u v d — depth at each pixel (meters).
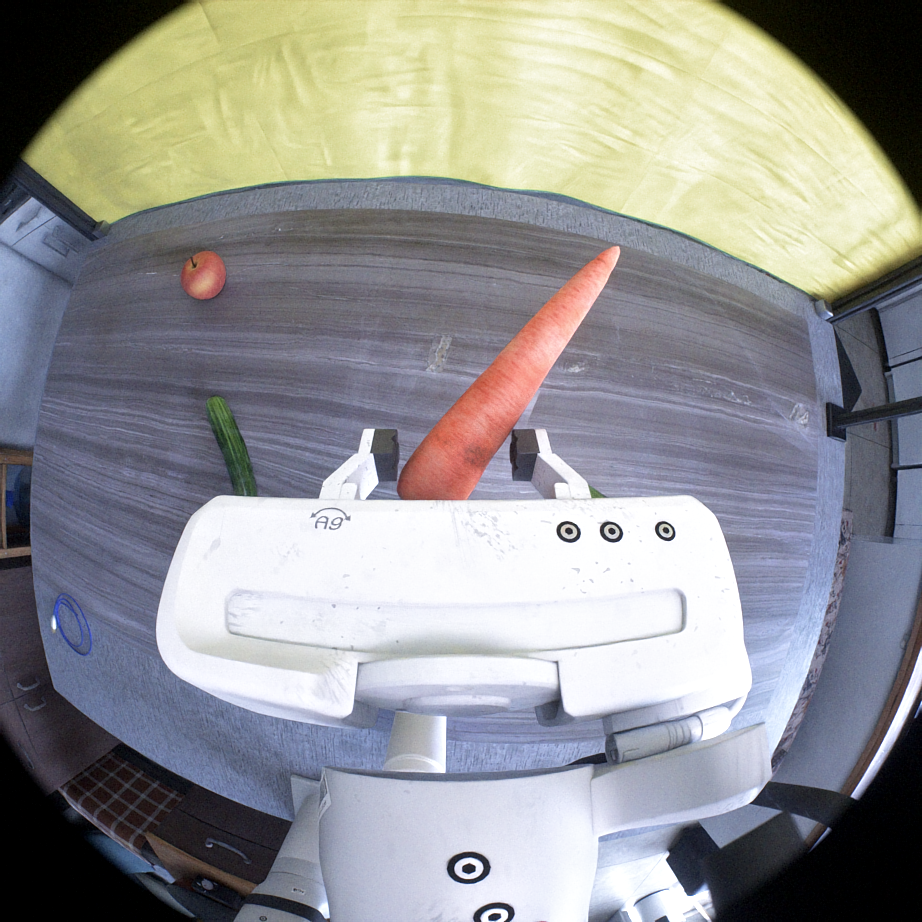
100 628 0.411
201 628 0.093
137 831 0.576
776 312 0.455
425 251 0.451
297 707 0.077
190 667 0.079
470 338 0.444
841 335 1.290
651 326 0.448
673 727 0.087
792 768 0.705
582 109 0.293
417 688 0.083
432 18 0.189
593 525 0.124
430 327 0.444
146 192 0.408
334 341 0.442
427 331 0.444
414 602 0.107
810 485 0.437
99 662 0.406
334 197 0.459
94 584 0.415
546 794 0.058
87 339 0.442
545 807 0.056
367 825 0.053
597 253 0.454
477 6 0.169
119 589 0.416
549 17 0.170
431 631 0.103
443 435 0.164
